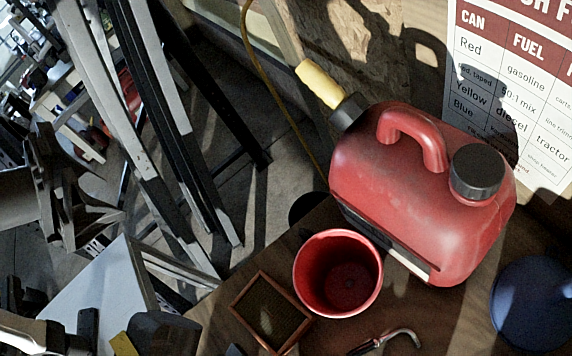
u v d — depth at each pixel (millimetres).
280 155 1744
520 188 368
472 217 259
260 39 1498
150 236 1774
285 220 1528
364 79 615
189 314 480
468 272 302
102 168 2342
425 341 355
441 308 368
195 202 1393
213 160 1904
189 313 481
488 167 239
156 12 917
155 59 742
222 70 2408
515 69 256
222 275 1487
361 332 388
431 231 279
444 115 419
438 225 271
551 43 200
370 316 395
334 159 359
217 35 2290
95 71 558
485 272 370
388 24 422
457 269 290
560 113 238
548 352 288
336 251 411
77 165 306
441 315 364
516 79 263
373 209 334
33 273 2049
